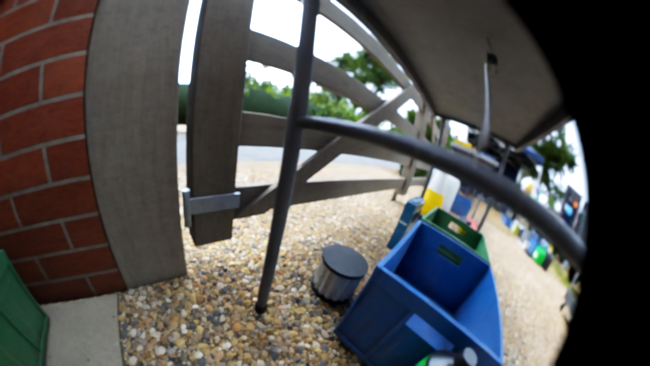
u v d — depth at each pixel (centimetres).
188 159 39.2
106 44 16.6
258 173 150.2
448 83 30.8
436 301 41.0
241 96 35.2
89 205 27.8
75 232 27.8
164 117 28.8
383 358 25.2
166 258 42.5
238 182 124.5
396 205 127.9
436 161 9.8
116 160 27.6
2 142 11.7
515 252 77.3
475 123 43.3
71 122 19.9
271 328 38.2
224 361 30.1
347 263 43.3
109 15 13.5
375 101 61.1
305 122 20.7
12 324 11.3
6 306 11.5
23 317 15.3
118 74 20.7
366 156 74.2
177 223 40.1
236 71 31.9
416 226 41.9
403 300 22.2
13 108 10.9
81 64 16.0
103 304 34.4
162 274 43.9
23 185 17.7
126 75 21.6
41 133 17.0
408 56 30.1
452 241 37.0
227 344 33.5
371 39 44.5
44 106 15.3
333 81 46.9
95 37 14.7
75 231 27.7
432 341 29.1
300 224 82.4
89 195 27.1
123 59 19.7
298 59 18.4
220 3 22.0
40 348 16.1
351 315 31.9
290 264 58.4
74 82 16.9
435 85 37.4
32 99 13.1
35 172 18.7
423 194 79.4
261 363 30.5
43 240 23.6
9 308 12.2
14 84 8.9
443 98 43.0
